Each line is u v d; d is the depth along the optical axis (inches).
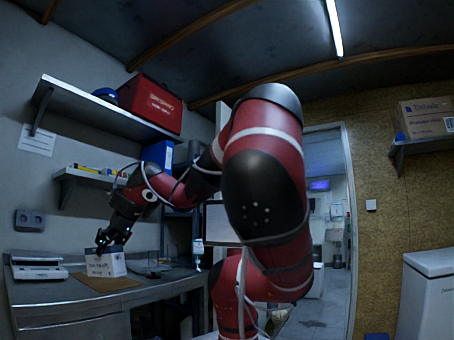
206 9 38.37
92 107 36.95
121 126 46.43
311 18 38.85
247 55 53.46
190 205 22.18
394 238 50.62
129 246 50.88
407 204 50.29
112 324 23.82
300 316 79.69
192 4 36.82
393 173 54.41
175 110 54.39
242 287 9.42
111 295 24.30
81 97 33.02
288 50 50.42
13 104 27.99
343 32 41.11
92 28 38.97
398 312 43.66
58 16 32.09
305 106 75.06
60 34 35.62
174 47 49.89
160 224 61.54
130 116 42.64
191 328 51.85
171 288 34.13
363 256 54.77
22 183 29.88
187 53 52.50
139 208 22.77
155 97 48.28
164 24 41.86
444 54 35.73
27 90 30.50
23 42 27.62
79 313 20.55
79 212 40.50
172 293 35.85
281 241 9.24
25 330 13.32
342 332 59.07
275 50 50.88
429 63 41.80
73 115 39.07
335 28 36.46
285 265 11.30
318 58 52.04
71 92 30.98
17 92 28.50
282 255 10.48
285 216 8.48
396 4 28.14
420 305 27.50
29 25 27.83
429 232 44.48
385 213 53.78
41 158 33.87
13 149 28.45
